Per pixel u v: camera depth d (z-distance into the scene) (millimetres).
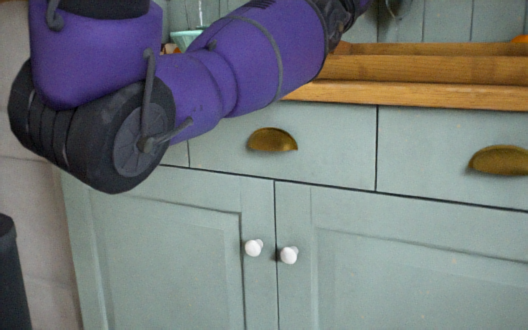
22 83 471
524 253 829
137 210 1224
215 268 1153
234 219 1098
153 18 447
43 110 463
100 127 442
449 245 884
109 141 456
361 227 954
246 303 1136
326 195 971
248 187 1051
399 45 1170
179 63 578
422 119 849
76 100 443
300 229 1018
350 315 1018
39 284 1723
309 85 905
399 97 835
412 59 857
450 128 832
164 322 1281
